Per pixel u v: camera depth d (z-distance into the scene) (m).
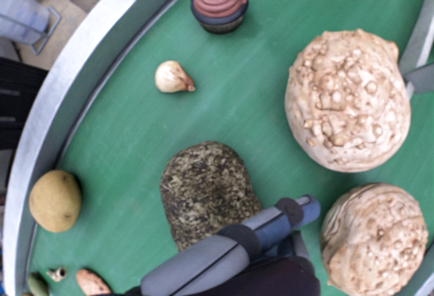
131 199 0.240
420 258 0.091
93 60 0.192
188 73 0.220
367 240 0.115
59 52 1.131
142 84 0.227
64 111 0.205
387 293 0.094
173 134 0.227
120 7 0.172
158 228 0.239
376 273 0.098
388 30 0.184
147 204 0.238
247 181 0.168
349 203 0.150
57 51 1.133
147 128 0.230
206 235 0.142
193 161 0.155
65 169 0.250
